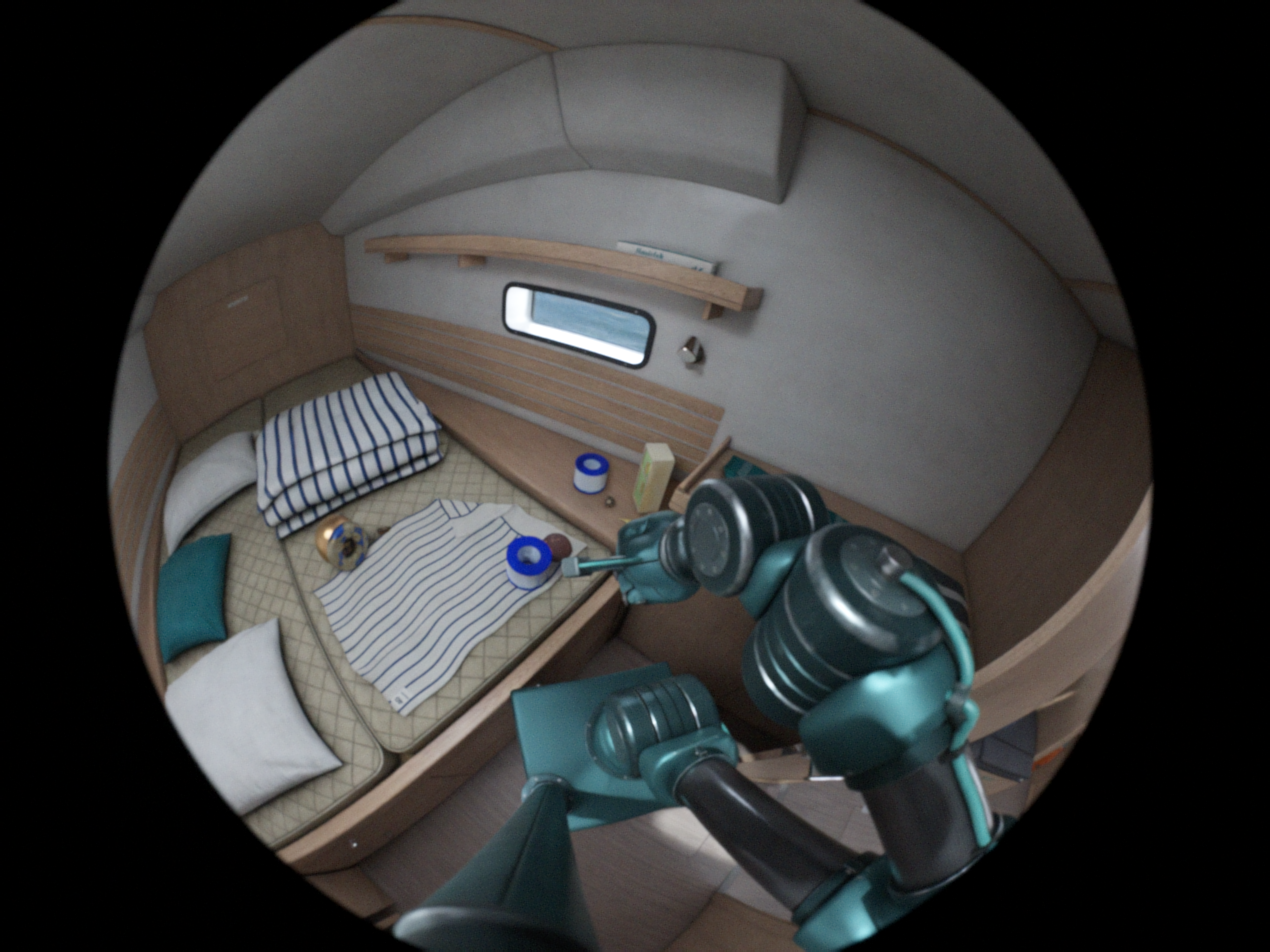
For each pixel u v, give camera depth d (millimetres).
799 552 151
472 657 599
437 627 615
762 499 175
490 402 1307
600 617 912
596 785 403
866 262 583
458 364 1244
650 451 922
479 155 614
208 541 424
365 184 703
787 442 944
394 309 1209
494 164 650
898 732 71
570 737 464
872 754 73
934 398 675
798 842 119
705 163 531
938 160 303
